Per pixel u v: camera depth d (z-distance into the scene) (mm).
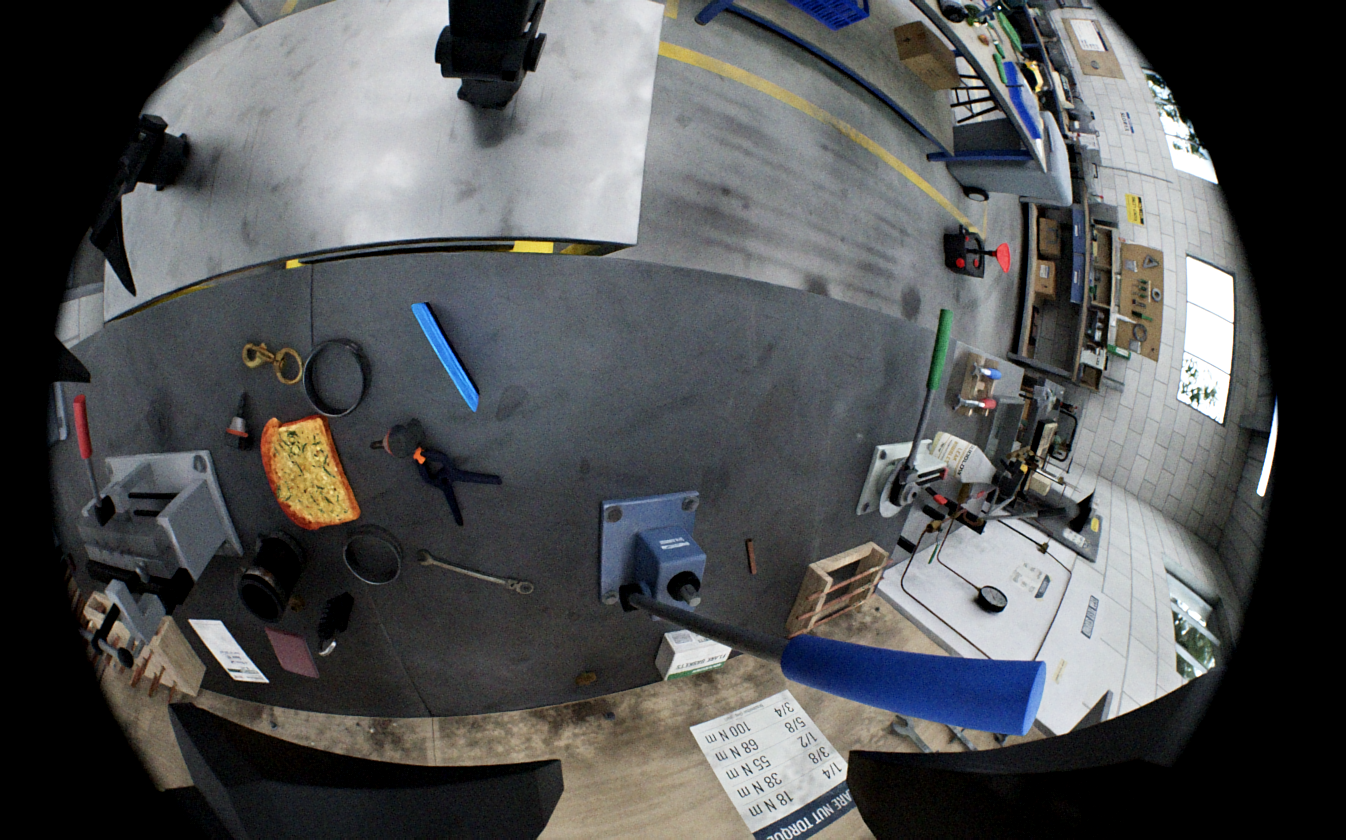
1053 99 1419
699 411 453
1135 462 1709
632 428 426
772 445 520
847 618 798
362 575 333
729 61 1014
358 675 381
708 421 463
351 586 344
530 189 308
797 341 475
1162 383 1325
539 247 897
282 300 225
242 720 242
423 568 379
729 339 434
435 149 253
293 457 266
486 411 355
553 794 61
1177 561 657
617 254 1188
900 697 104
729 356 442
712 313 414
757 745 496
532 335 348
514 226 316
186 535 162
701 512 510
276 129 153
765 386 479
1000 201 2043
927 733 461
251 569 215
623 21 253
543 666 505
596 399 397
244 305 203
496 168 286
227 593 255
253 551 270
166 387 162
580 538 449
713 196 1230
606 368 390
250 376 228
